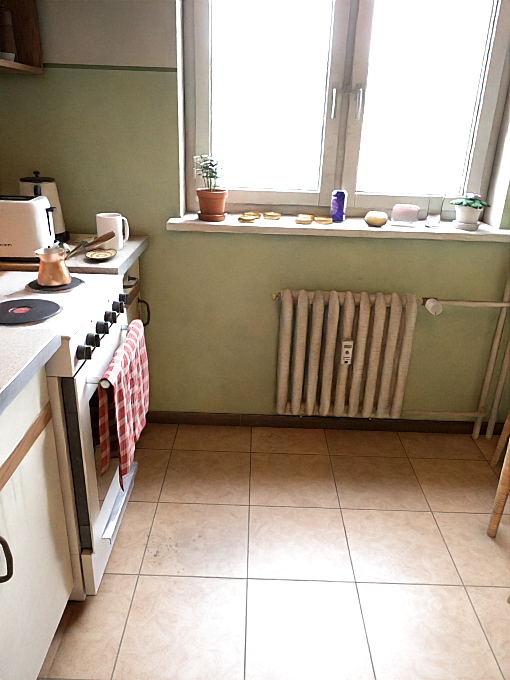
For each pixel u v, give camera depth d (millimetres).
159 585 1593
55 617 1322
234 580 1619
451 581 1643
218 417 2412
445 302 2074
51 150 1986
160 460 2168
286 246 2117
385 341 2182
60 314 1298
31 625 1173
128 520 1843
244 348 2291
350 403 2196
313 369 2129
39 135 1967
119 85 1898
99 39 1843
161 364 2326
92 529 1402
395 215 2072
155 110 1929
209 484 2037
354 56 1980
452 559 1727
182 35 1960
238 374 2340
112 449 1461
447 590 1611
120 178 2023
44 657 1257
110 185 2033
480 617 1526
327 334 2082
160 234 2104
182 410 2414
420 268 2145
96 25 1827
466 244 2105
